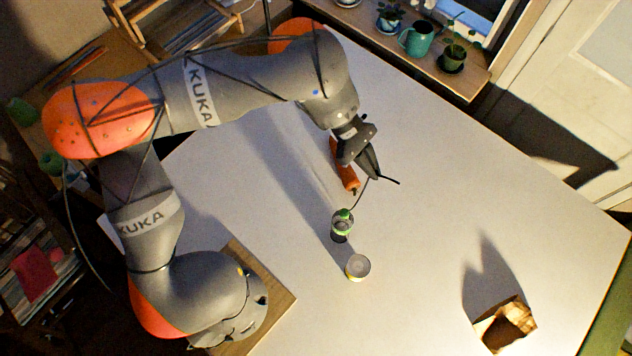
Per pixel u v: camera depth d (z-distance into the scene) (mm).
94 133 486
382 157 1300
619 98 1152
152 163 637
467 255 1143
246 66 535
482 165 1280
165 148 2218
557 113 1401
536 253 1138
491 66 1458
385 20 1510
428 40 1419
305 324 1064
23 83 1483
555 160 1582
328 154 1309
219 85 543
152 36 1526
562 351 1005
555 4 1085
